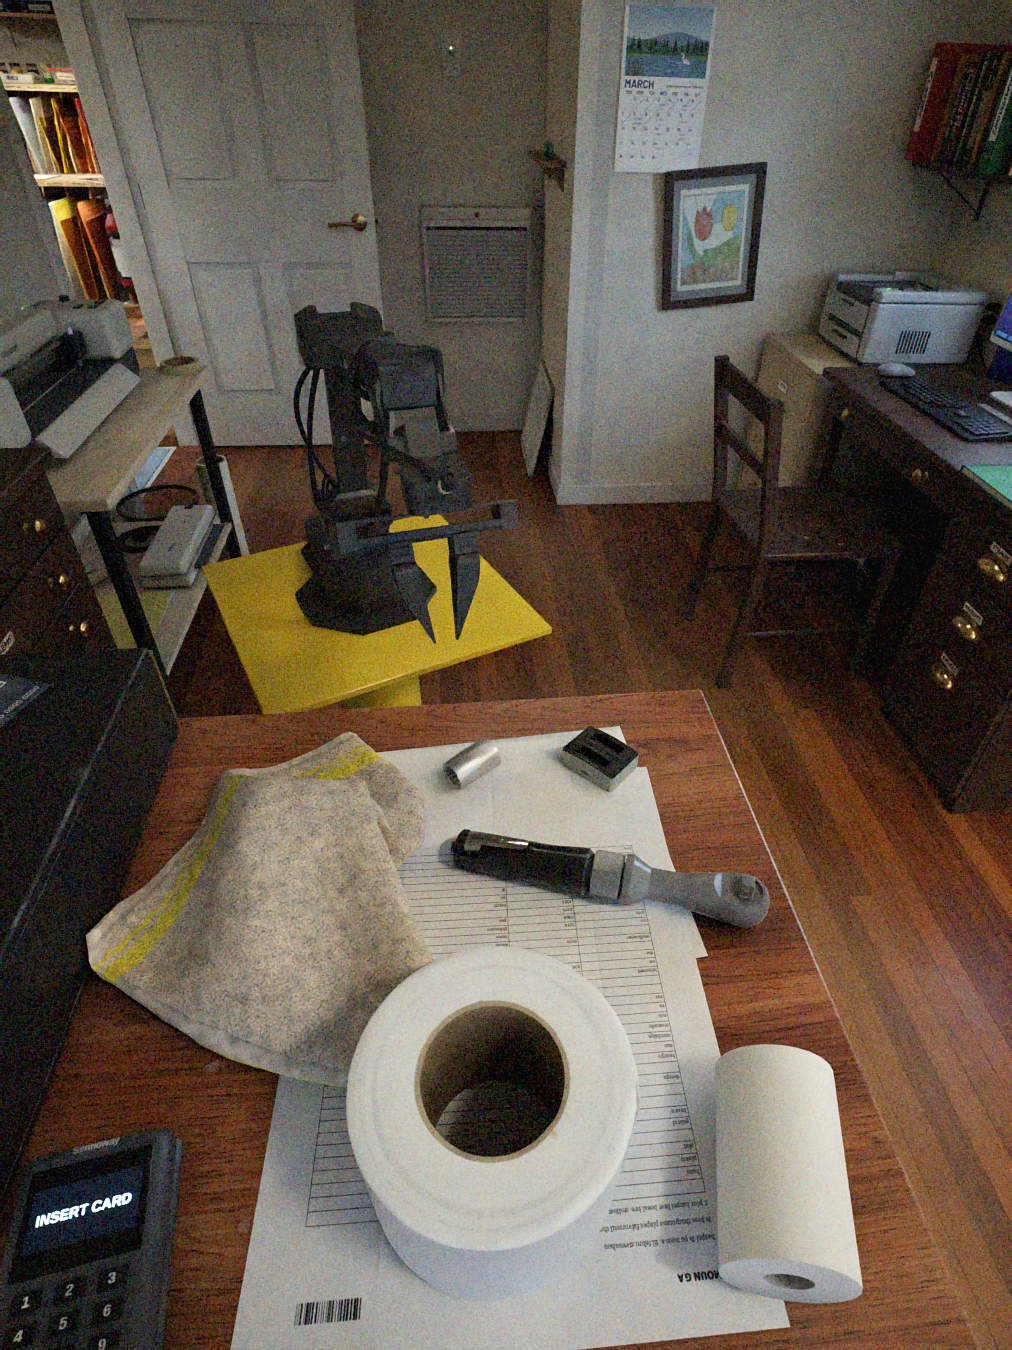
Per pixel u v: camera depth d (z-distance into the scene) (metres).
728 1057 0.456
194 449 3.519
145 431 1.692
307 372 0.951
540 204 3.192
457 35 2.782
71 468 1.531
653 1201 0.440
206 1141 0.459
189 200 2.909
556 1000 0.427
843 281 2.561
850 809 1.895
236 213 2.949
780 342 2.656
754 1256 0.369
